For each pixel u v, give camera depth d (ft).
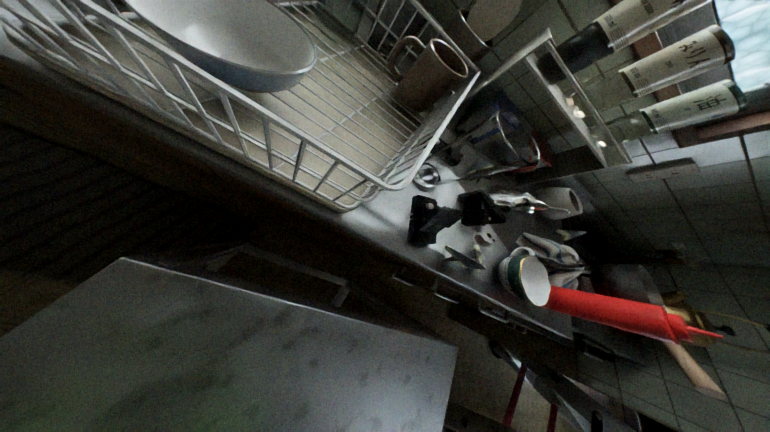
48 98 0.777
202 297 0.645
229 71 0.426
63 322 0.498
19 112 1.903
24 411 0.438
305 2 0.857
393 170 0.615
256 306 0.710
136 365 0.535
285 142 0.659
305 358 0.736
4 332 1.516
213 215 2.411
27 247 1.673
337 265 3.047
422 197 0.884
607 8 0.896
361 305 3.040
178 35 0.457
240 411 0.607
